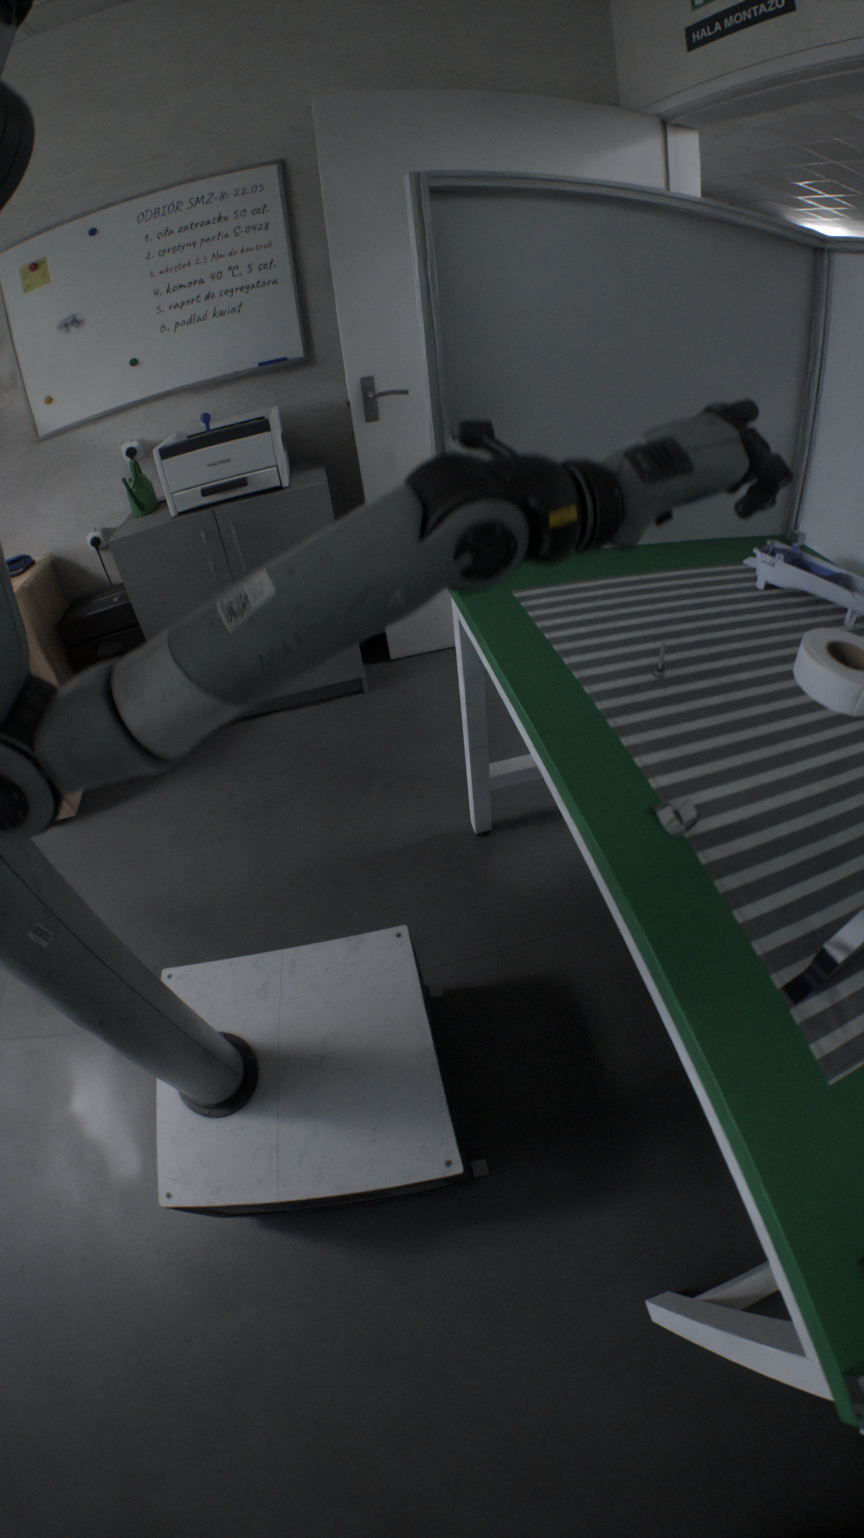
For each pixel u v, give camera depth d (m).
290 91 0.855
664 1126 0.955
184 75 0.698
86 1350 0.577
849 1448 0.338
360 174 1.012
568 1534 0.335
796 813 0.568
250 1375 0.606
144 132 0.817
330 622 0.318
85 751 0.319
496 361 0.806
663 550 1.092
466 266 0.680
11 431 1.365
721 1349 0.390
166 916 1.409
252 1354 0.641
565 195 0.607
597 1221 0.833
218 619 0.314
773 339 0.829
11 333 1.129
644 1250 0.776
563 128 0.971
